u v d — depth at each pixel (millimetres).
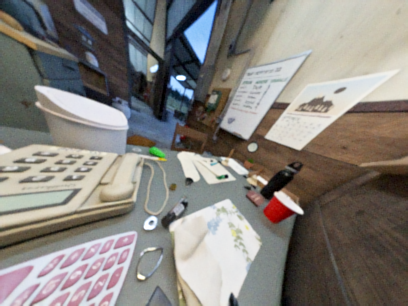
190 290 177
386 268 213
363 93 702
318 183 764
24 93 846
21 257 173
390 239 247
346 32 798
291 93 919
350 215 373
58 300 145
